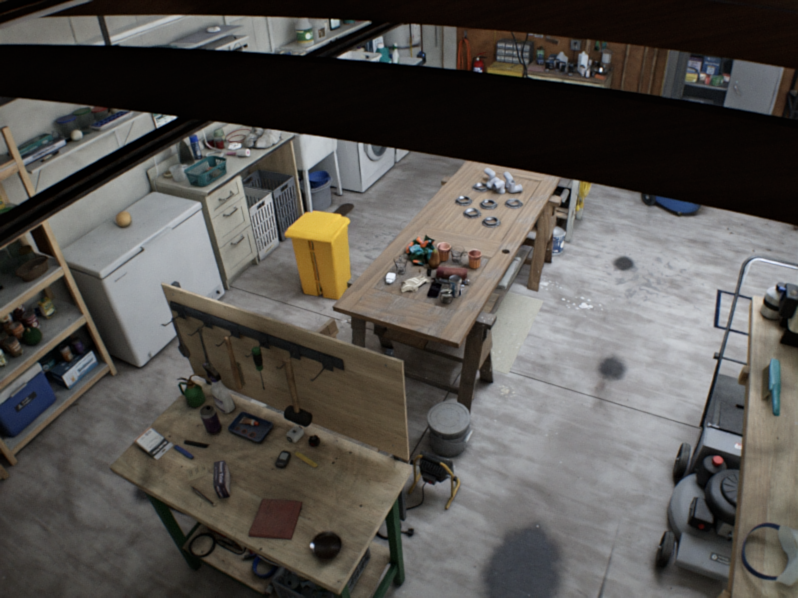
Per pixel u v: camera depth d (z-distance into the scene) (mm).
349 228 5341
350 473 2210
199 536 2718
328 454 2284
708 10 1381
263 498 2133
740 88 5158
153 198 4193
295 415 2205
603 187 5760
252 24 4878
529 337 4085
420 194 5787
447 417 3258
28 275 3238
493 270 3476
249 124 1143
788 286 1955
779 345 2008
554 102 845
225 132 4910
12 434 3375
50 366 3734
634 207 5430
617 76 6054
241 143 4771
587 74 5701
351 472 2214
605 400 3600
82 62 1260
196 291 4305
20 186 3415
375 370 1964
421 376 3519
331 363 2028
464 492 3139
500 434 3436
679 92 5416
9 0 2033
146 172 4303
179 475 2227
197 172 4274
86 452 3442
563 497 3078
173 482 2202
